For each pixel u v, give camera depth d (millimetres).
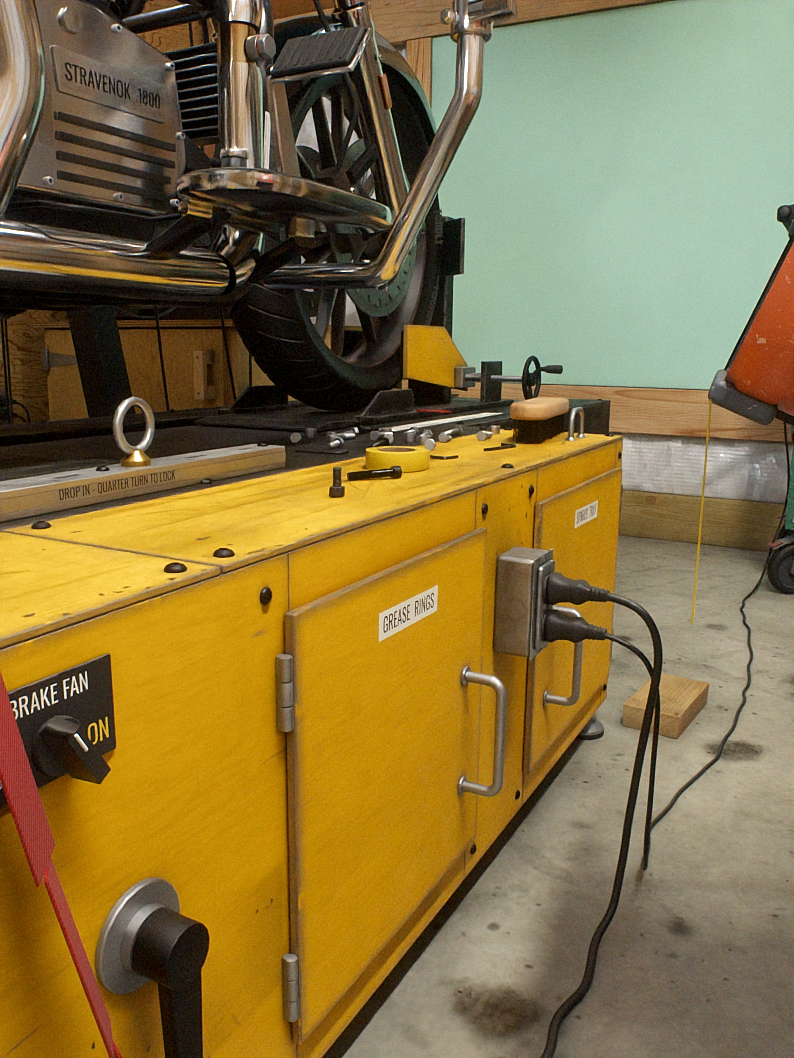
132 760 447
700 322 2604
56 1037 418
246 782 537
